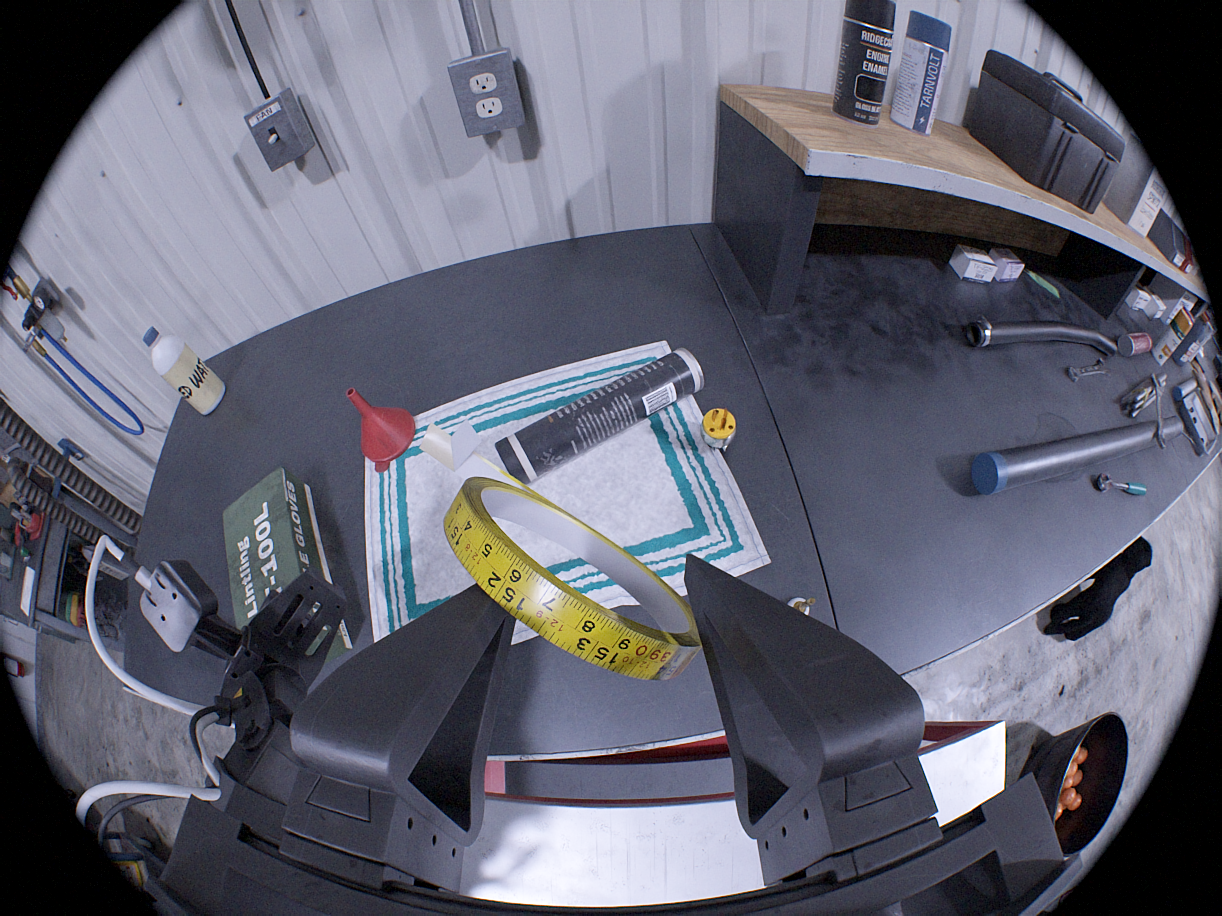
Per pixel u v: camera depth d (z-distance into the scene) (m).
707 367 0.548
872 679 0.058
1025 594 0.359
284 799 0.138
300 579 0.252
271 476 0.465
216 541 0.505
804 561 0.425
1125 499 0.369
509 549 0.100
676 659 0.109
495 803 0.372
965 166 0.344
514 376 0.571
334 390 0.605
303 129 0.401
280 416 0.599
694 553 0.439
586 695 0.388
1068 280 0.619
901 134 0.378
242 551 0.419
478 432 0.533
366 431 0.502
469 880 0.325
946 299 0.584
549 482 0.492
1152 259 0.309
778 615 0.084
